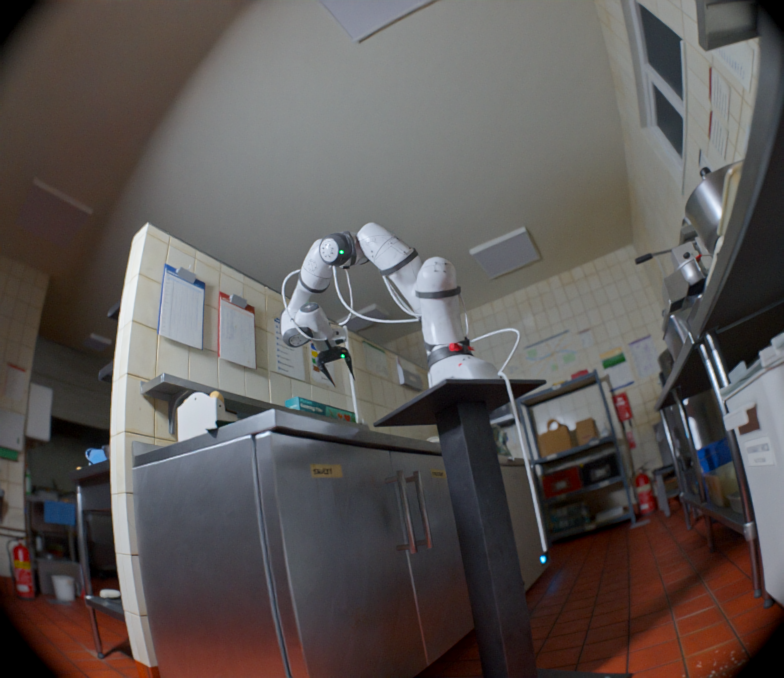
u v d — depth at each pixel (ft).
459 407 3.433
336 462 3.361
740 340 4.055
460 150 9.806
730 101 3.643
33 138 6.202
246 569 2.586
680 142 6.615
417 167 10.141
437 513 4.560
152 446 4.000
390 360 10.289
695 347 3.660
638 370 13.560
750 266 2.131
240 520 2.741
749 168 1.349
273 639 2.298
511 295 17.011
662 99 6.403
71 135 6.634
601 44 7.083
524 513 7.731
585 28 6.729
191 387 4.310
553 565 8.813
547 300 16.161
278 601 2.386
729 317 3.048
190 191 9.272
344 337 5.244
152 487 3.421
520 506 7.630
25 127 5.859
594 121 9.217
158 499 3.325
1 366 8.041
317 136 8.736
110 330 13.964
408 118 8.710
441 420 3.590
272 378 6.424
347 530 3.131
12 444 7.440
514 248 13.805
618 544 8.596
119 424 3.953
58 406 12.965
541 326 15.989
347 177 10.060
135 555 3.346
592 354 14.644
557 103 8.661
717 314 2.879
